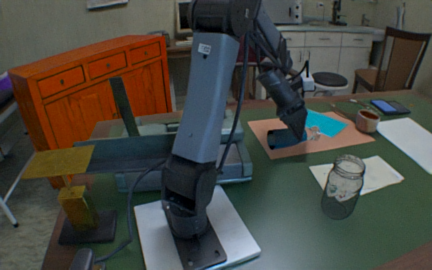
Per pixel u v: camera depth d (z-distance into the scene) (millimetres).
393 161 631
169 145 543
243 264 409
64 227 460
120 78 396
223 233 453
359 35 2407
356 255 401
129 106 444
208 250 410
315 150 697
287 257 415
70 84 1276
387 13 2704
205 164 396
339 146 708
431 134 740
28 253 1184
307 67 610
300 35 2303
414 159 628
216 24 361
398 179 562
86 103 1396
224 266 399
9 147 2163
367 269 372
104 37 2486
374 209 491
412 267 357
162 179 419
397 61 1912
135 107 1731
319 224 474
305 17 2754
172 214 415
